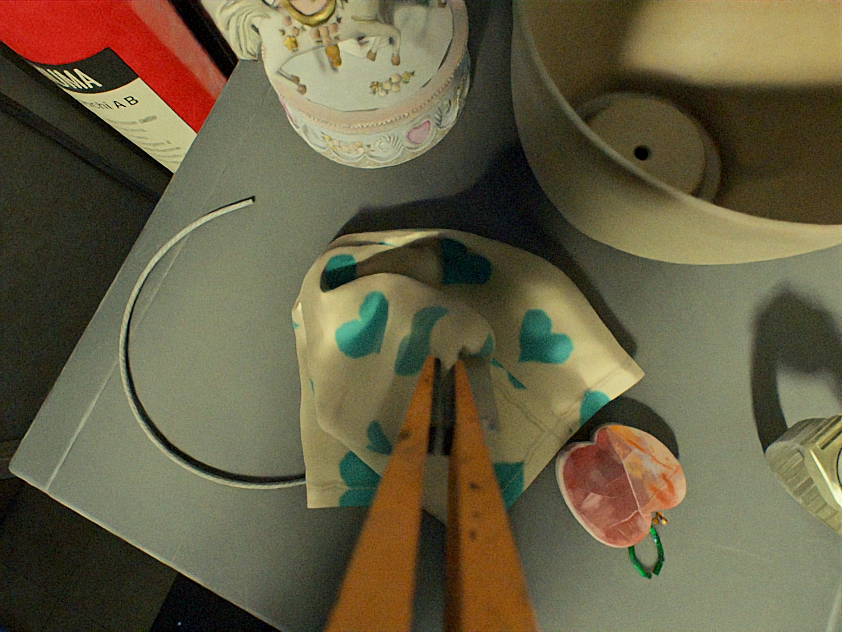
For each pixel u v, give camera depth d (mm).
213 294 223
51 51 324
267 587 193
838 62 165
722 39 190
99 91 367
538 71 111
